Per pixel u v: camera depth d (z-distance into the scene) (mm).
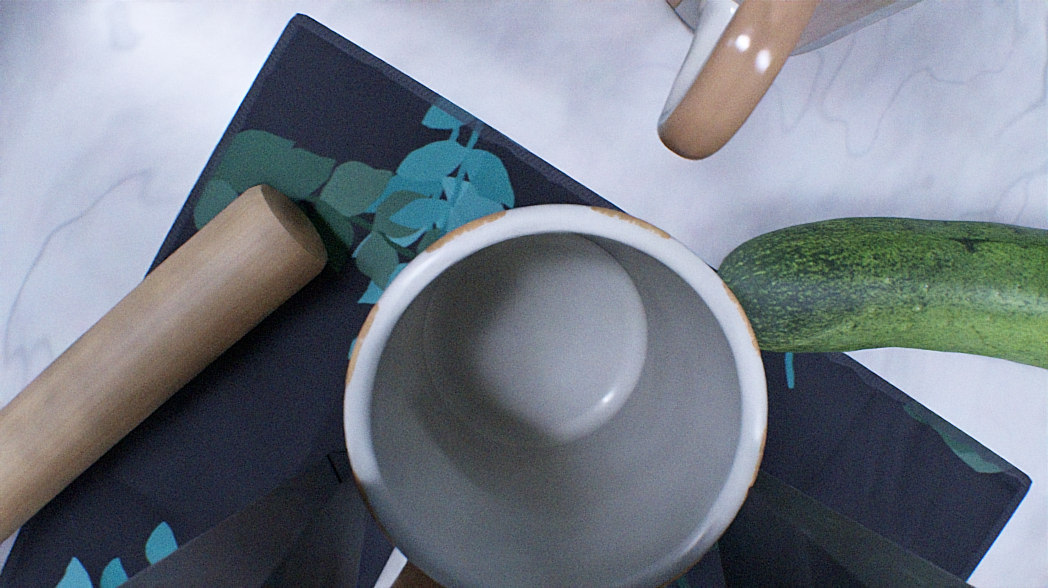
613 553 155
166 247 234
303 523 109
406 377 187
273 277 206
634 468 188
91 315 236
